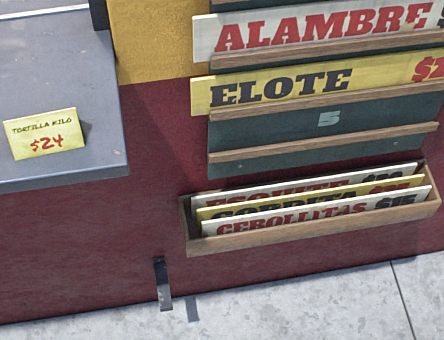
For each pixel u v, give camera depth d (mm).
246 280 1835
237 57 926
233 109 1035
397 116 1174
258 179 1349
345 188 1329
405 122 1197
